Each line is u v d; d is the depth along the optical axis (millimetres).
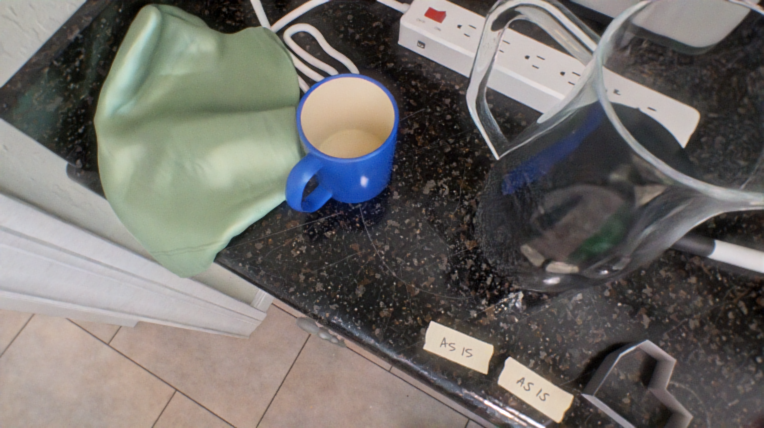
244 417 1184
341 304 382
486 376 362
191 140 391
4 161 373
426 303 382
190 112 412
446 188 418
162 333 1259
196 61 447
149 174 404
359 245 400
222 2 495
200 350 1243
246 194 398
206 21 486
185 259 400
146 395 1204
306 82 459
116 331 1262
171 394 1204
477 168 425
